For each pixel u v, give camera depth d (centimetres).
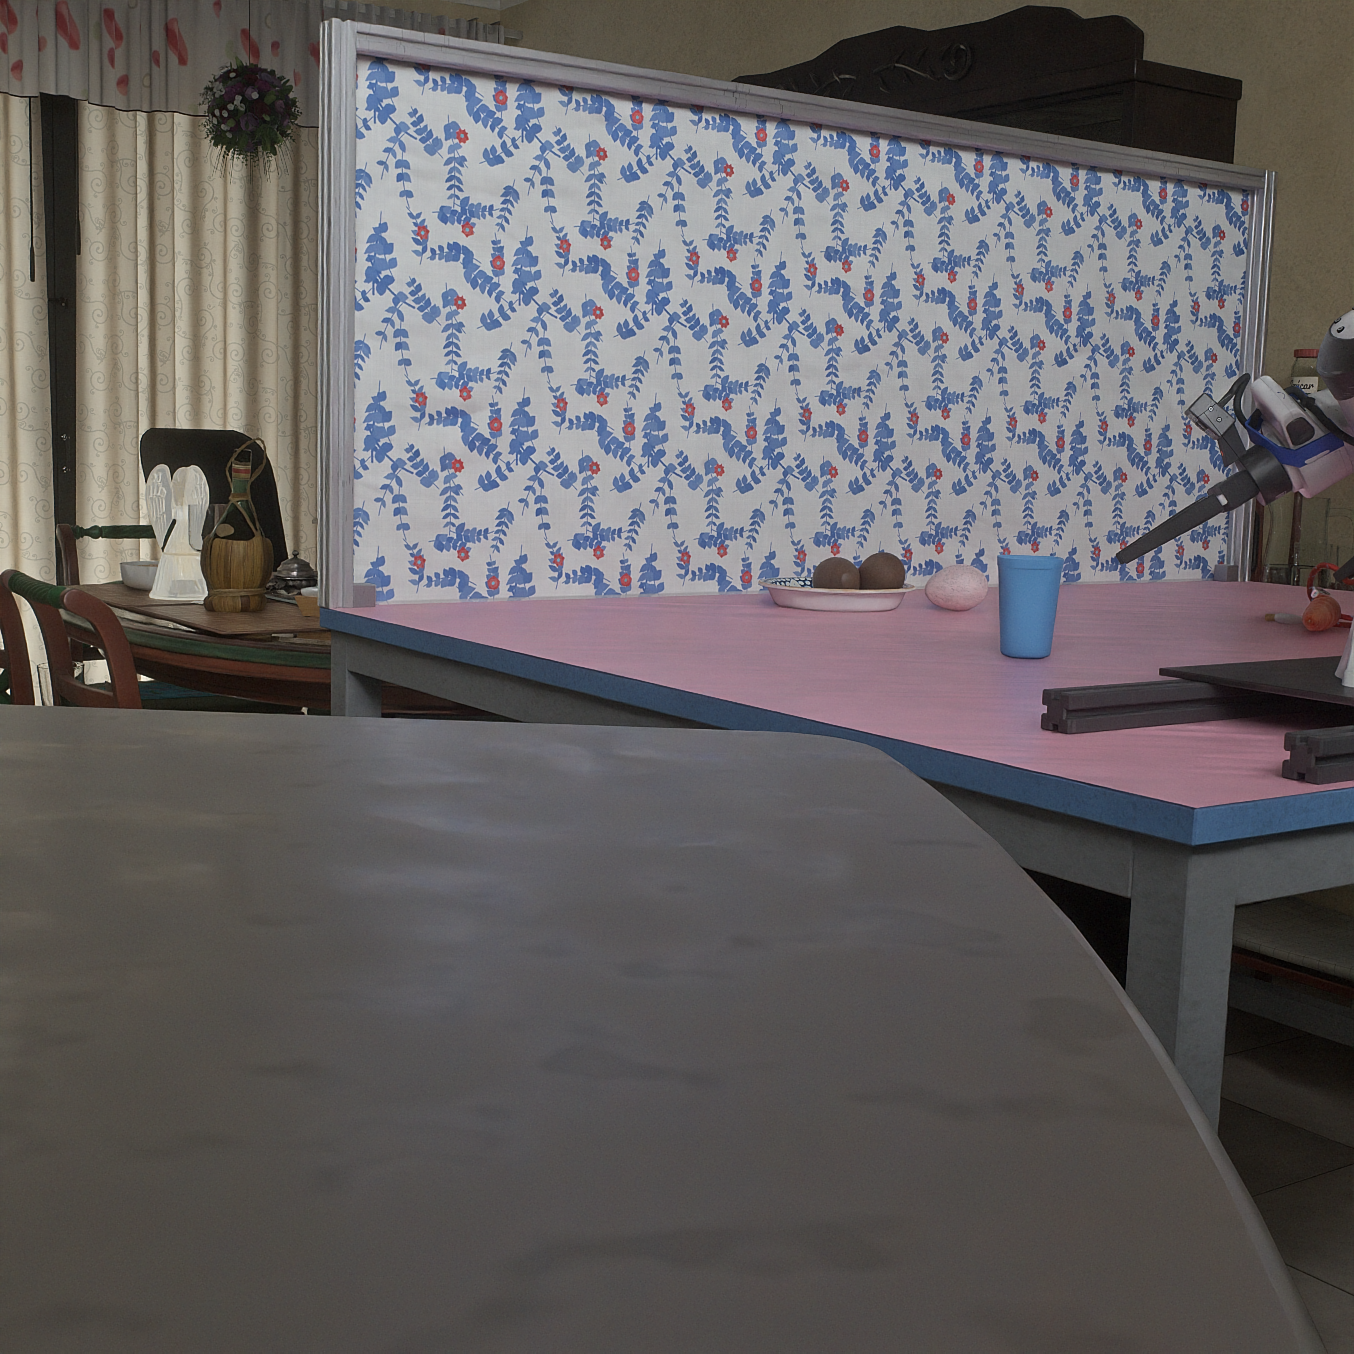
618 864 50.0
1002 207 266.1
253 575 318.6
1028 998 38.9
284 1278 25.1
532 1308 24.4
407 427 218.0
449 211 217.5
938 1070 34.2
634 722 160.8
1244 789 114.5
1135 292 283.6
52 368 545.3
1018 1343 23.8
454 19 581.6
